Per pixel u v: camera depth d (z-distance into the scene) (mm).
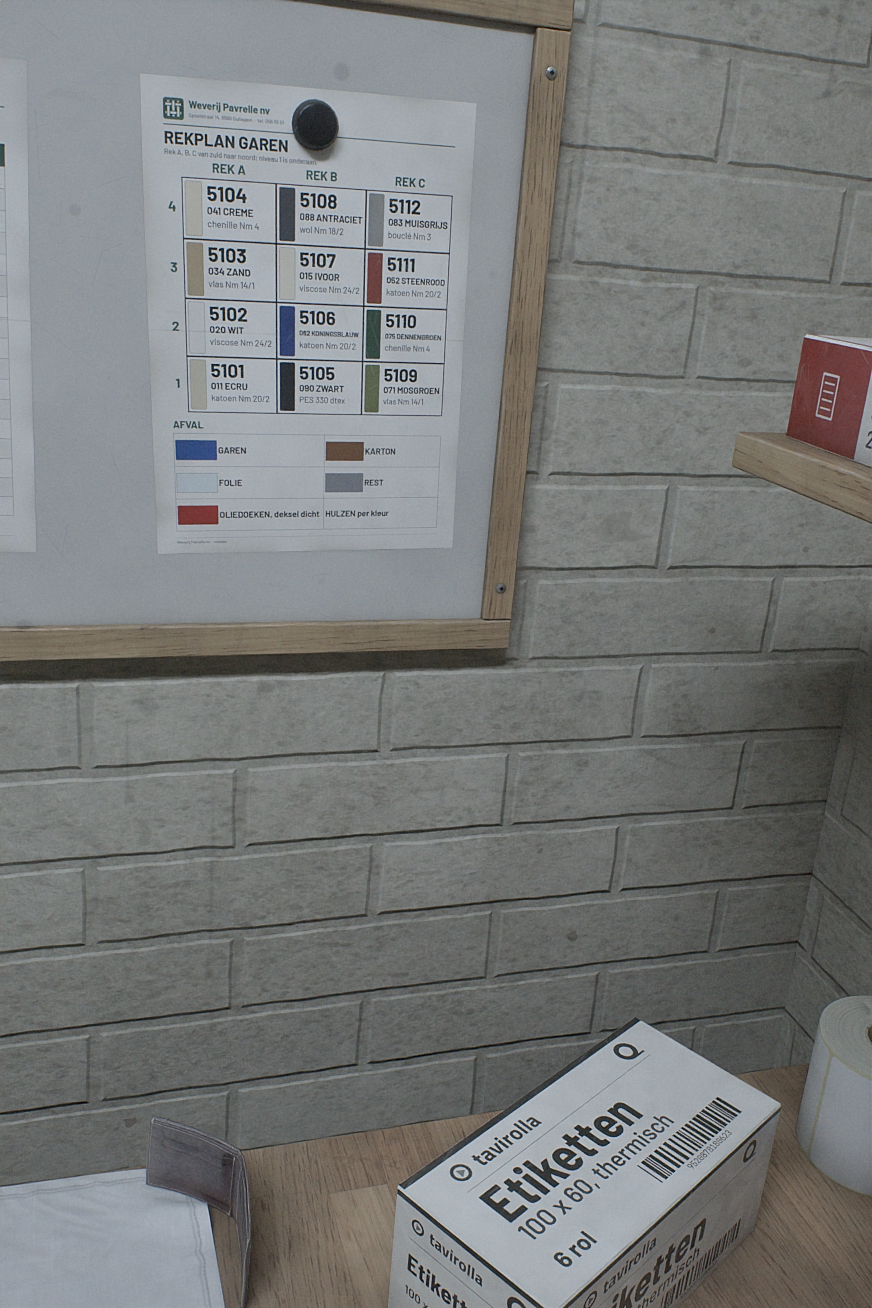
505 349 832
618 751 999
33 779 854
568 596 932
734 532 957
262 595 843
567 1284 643
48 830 871
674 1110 779
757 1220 841
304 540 838
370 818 949
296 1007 992
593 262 843
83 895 898
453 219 791
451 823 974
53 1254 761
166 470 792
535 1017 1075
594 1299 659
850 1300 781
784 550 977
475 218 795
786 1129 931
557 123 784
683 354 888
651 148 826
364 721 917
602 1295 666
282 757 907
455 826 977
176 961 942
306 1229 800
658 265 858
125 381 765
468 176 784
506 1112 764
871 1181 866
